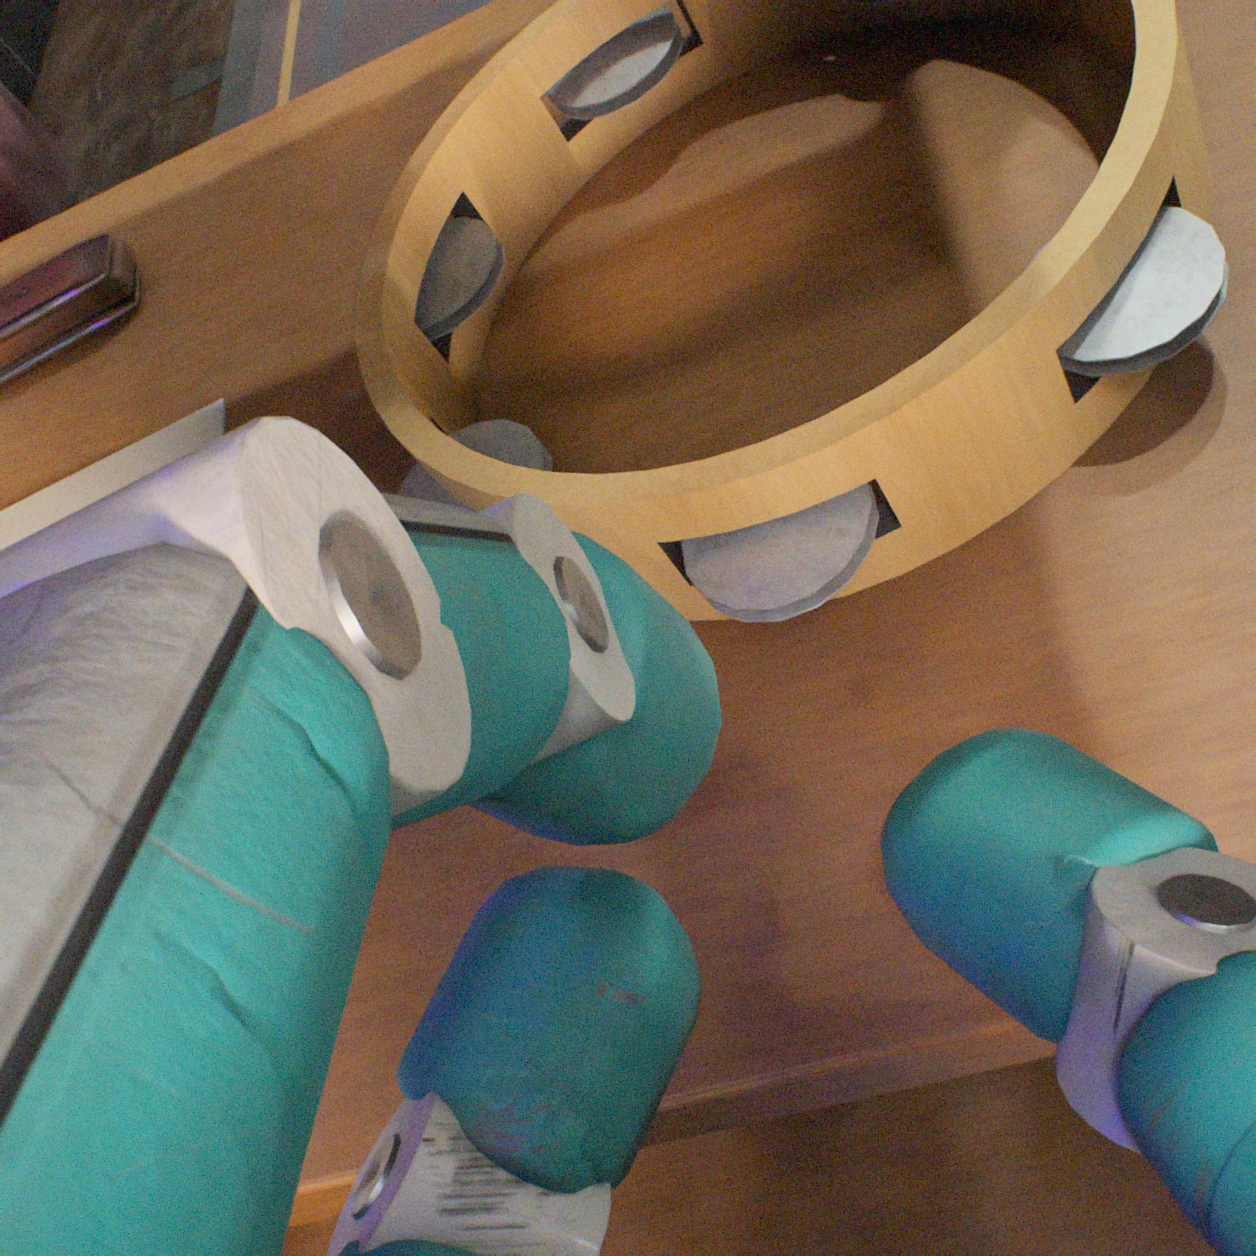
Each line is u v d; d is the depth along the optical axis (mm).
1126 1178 571
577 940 121
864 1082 286
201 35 1737
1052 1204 577
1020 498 325
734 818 317
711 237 419
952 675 312
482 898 333
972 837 119
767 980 294
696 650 115
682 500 309
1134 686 293
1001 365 298
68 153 1723
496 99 426
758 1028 289
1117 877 111
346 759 56
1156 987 103
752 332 392
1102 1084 108
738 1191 632
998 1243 578
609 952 121
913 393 295
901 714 312
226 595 55
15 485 506
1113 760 287
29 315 523
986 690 307
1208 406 320
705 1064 290
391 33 1535
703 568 321
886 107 416
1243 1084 94
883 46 431
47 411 522
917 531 322
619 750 105
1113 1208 567
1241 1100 93
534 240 452
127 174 1632
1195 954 102
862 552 312
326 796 53
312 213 516
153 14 1825
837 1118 630
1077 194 368
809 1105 294
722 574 318
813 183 413
